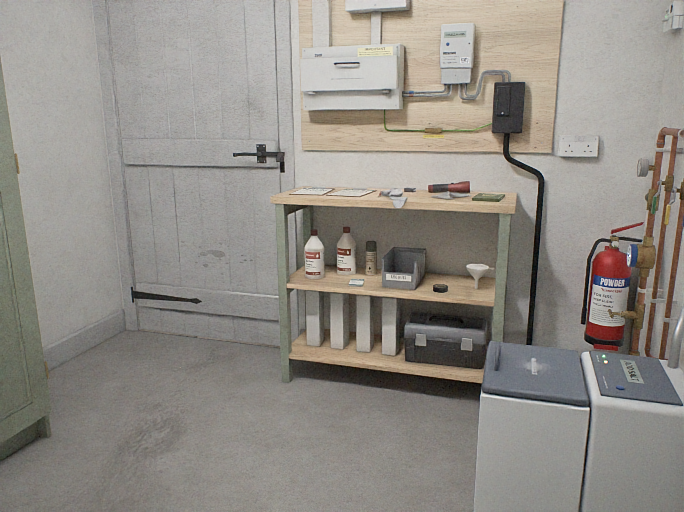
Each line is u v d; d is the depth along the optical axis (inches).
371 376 102.82
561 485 51.84
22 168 98.11
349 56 93.53
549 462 51.67
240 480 73.66
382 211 102.56
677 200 72.22
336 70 93.38
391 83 91.18
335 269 104.70
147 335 122.90
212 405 92.88
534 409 50.94
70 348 110.87
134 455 79.27
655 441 48.34
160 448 80.91
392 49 91.18
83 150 111.51
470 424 86.61
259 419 88.49
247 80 104.65
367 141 99.69
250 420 88.22
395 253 100.93
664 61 84.02
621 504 50.54
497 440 52.71
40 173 101.87
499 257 84.06
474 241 98.78
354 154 101.67
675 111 76.09
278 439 82.97
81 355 112.78
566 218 93.31
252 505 68.90
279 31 99.87
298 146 104.53
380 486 72.27
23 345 77.71
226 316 118.03
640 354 86.72
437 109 94.82
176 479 73.95
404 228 102.05
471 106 93.07
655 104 85.66
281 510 67.99
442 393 96.33
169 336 122.25
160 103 111.13
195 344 117.86
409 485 72.42
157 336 122.30
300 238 108.75
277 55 101.00
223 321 118.55
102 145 116.46
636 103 86.40
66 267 109.29
